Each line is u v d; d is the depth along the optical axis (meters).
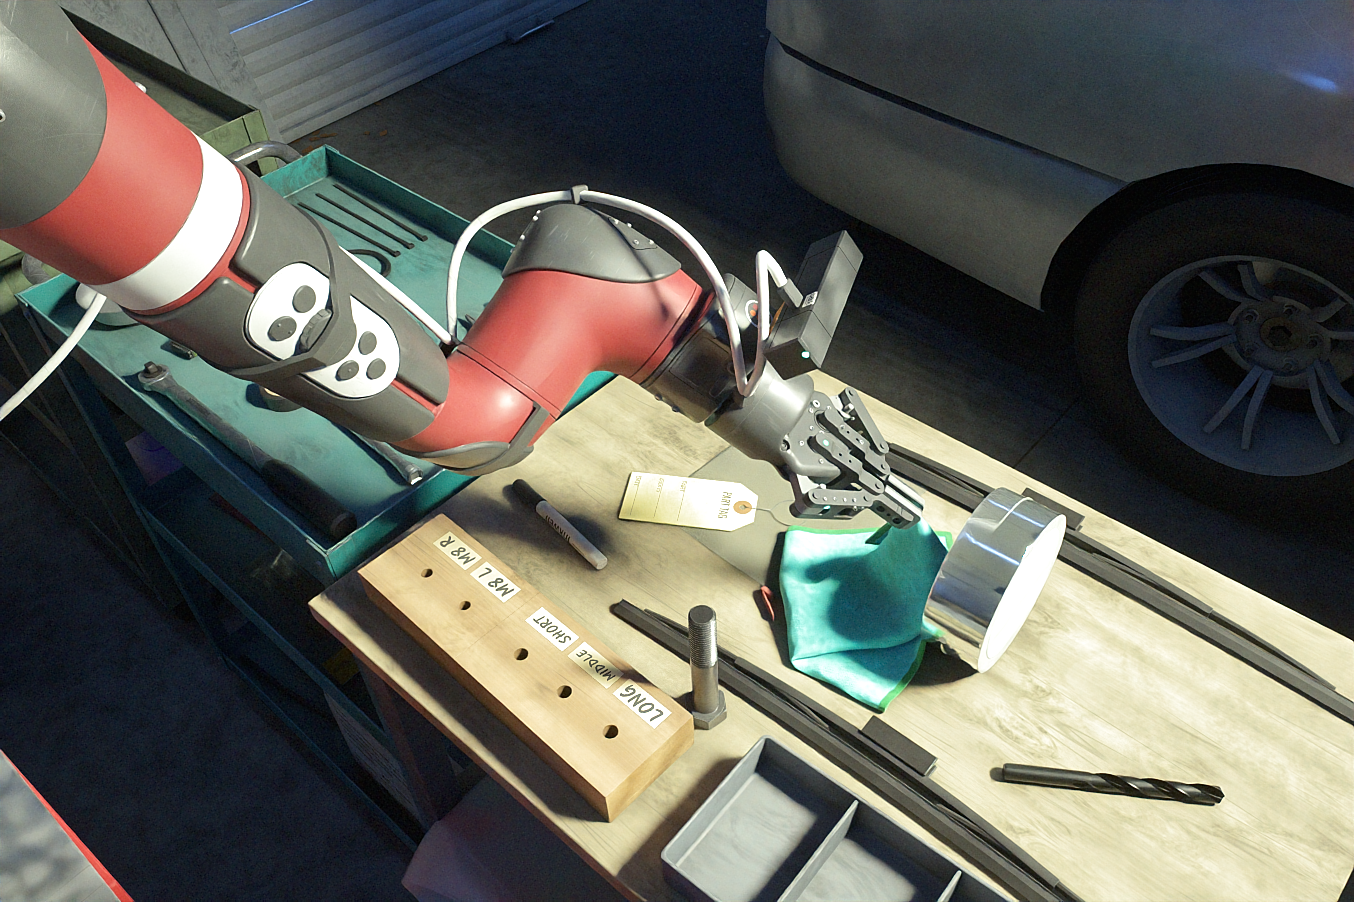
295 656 1.356
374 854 1.695
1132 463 2.210
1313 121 1.600
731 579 0.949
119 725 1.880
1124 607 0.910
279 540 1.155
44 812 0.910
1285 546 2.043
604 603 0.936
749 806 0.796
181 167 0.497
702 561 0.964
